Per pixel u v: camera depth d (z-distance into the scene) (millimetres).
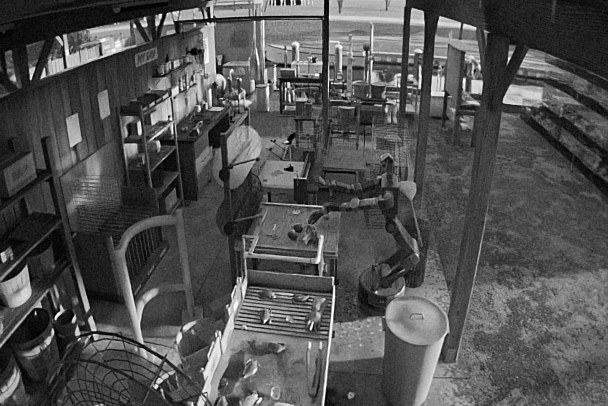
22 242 2831
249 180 4111
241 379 2314
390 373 3051
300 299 2908
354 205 3703
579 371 3193
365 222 5745
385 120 10072
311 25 34636
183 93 6392
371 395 3247
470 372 3376
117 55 4704
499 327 3834
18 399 2582
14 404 2535
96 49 11007
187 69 7008
